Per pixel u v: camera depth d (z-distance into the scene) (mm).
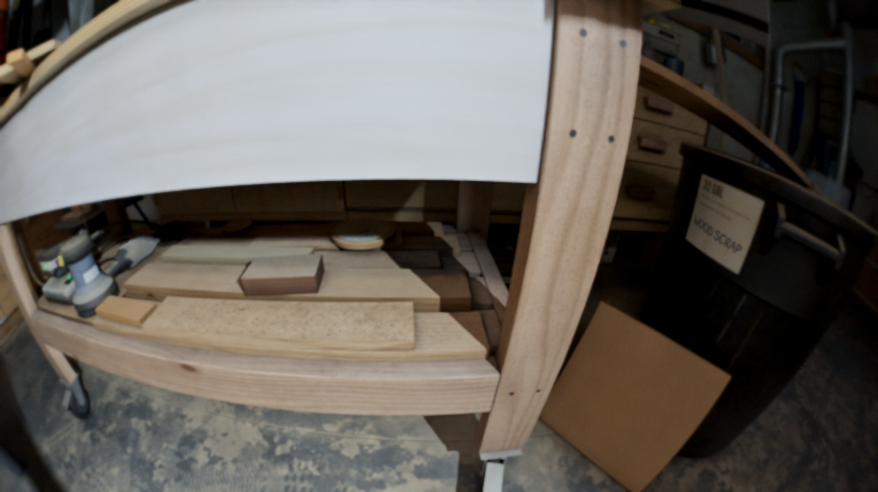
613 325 591
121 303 388
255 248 606
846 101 517
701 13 172
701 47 1125
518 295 326
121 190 236
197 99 209
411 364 397
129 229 747
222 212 1030
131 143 215
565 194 269
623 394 548
